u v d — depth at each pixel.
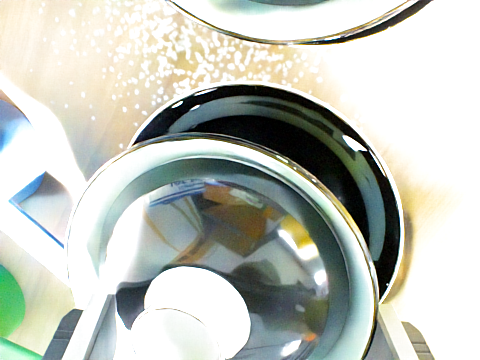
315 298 0.156
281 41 0.135
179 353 0.160
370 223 0.208
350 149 0.195
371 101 0.204
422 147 0.206
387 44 0.195
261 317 0.155
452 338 0.234
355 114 0.208
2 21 0.233
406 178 0.212
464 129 0.199
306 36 0.133
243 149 0.149
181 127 0.212
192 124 0.212
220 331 0.144
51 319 0.295
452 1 0.184
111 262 0.169
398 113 0.203
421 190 0.212
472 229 0.213
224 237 0.151
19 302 0.289
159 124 0.207
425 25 0.189
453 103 0.197
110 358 0.168
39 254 0.236
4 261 0.288
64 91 0.238
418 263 0.225
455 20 0.186
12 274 0.290
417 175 0.210
